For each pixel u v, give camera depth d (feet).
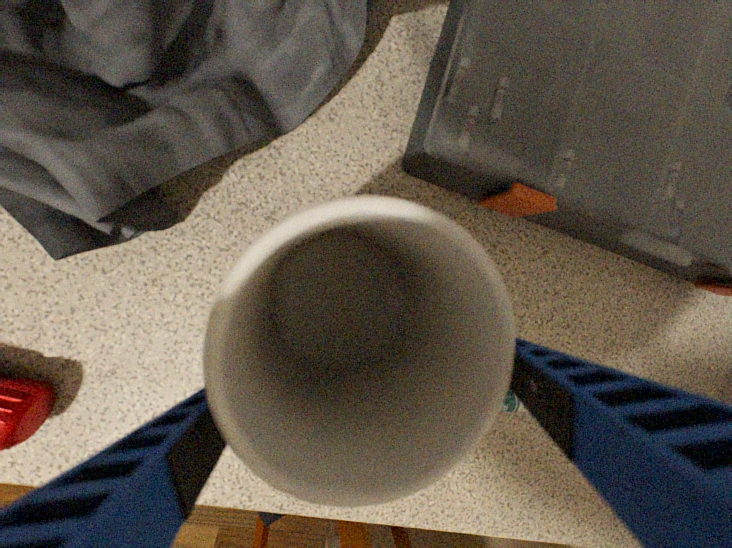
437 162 0.520
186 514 0.211
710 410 0.180
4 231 0.500
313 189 0.592
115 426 0.556
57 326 0.525
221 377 0.231
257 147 0.566
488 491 0.727
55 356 0.528
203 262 0.563
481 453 0.715
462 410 0.303
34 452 0.533
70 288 0.525
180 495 0.208
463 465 0.708
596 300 0.746
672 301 0.794
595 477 0.197
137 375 0.556
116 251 0.534
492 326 0.289
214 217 0.561
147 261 0.545
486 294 0.282
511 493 0.741
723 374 0.851
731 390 0.858
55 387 0.532
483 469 0.719
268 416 0.295
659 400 0.189
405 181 0.627
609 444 0.180
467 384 0.317
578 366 0.250
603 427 0.184
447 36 0.546
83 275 0.527
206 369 0.225
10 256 0.504
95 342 0.539
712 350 0.836
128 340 0.549
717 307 0.827
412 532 2.558
